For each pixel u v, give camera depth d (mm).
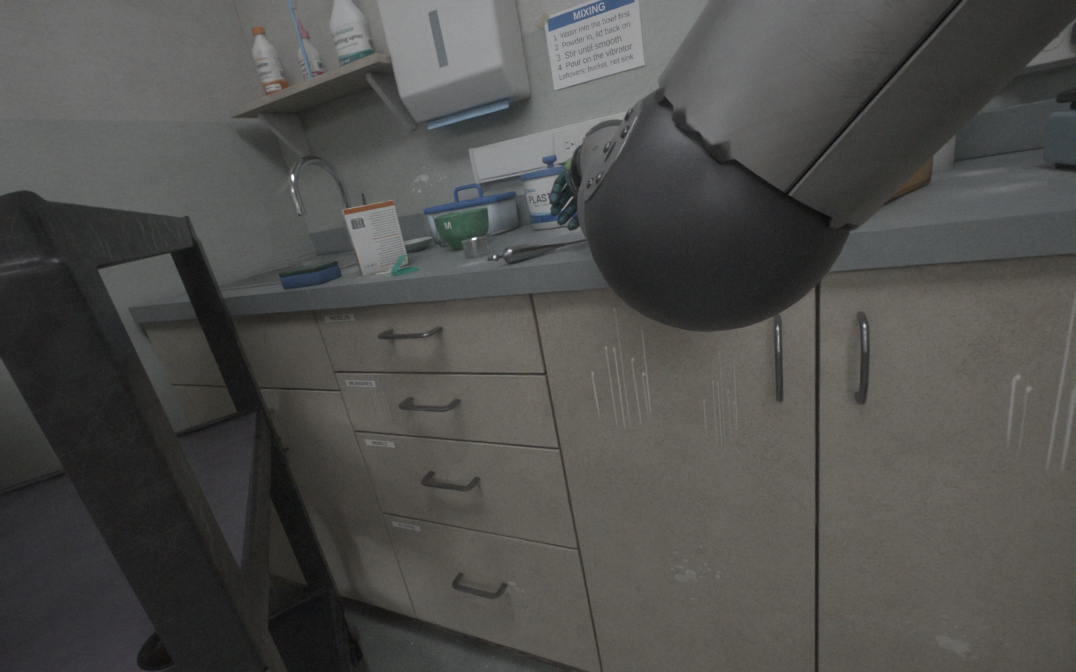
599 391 695
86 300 330
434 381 826
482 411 804
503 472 835
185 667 402
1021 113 805
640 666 867
